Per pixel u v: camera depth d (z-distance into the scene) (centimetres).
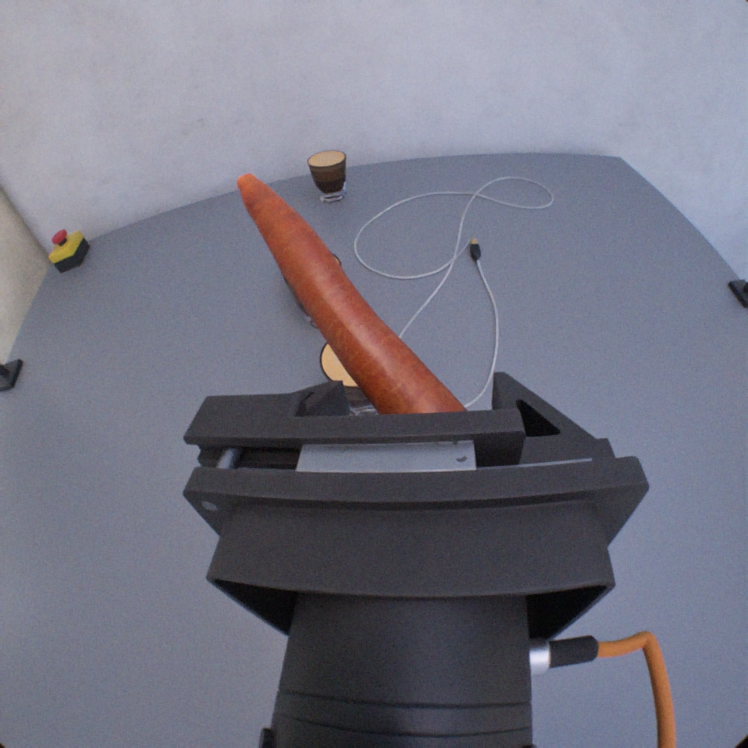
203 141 67.0
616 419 38.1
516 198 63.0
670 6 41.2
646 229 57.5
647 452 35.4
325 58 57.3
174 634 28.8
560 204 61.7
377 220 60.8
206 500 8.0
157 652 27.5
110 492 37.6
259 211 14.6
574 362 42.8
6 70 36.1
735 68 49.6
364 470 8.0
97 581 31.4
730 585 24.8
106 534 34.7
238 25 48.1
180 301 54.2
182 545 34.2
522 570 5.8
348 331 13.5
